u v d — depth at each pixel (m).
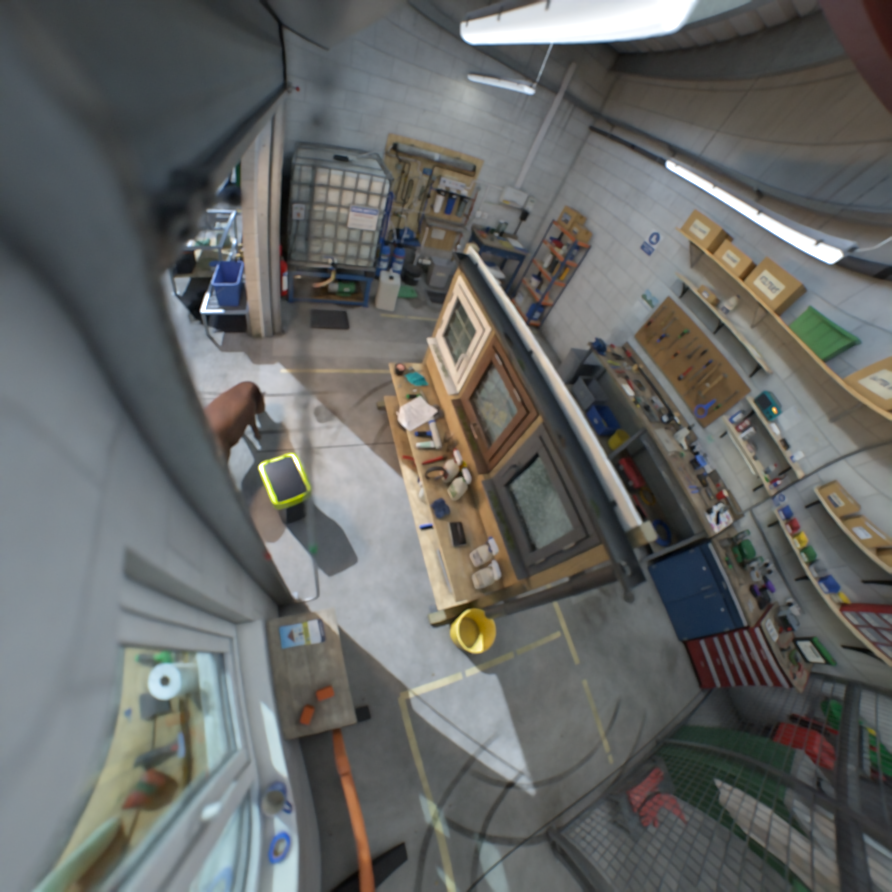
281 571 2.080
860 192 1.682
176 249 0.309
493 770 1.742
